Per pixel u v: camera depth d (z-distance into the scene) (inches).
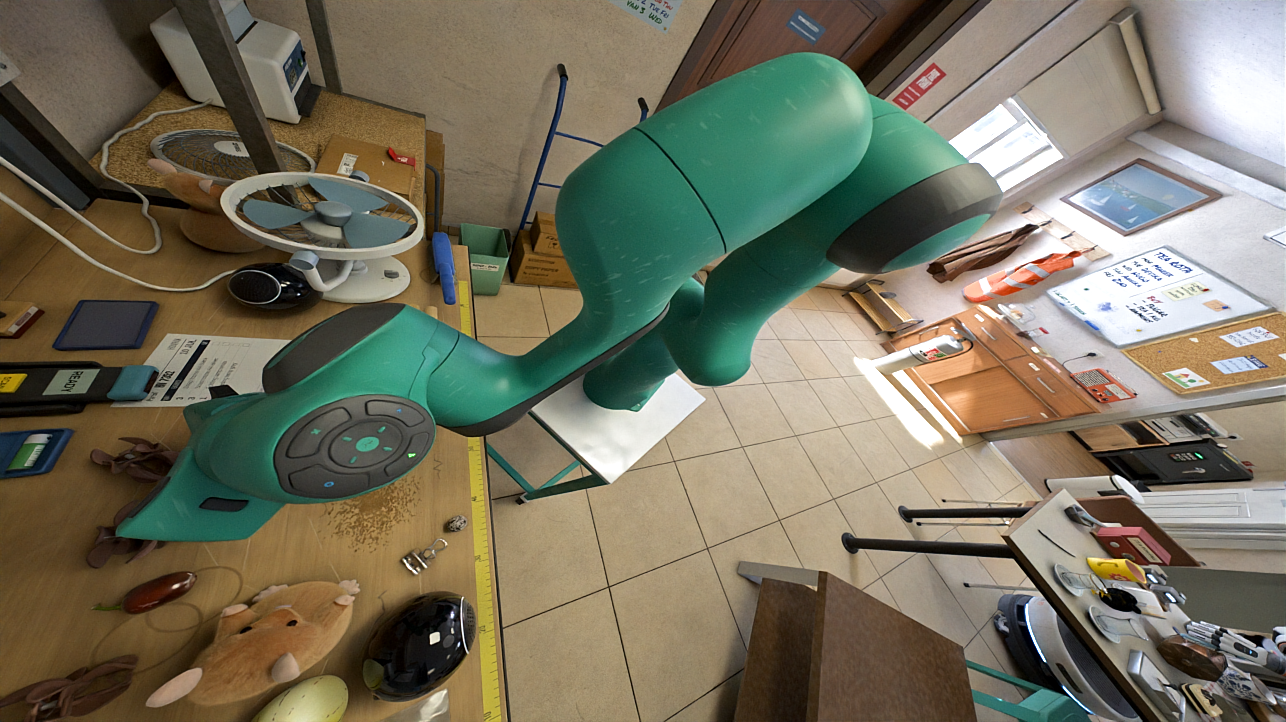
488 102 55.06
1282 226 79.96
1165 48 66.83
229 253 24.53
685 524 58.42
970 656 64.73
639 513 56.44
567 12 46.68
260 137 22.78
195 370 19.59
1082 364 104.39
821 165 6.91
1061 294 107.56
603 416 29.41
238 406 9.25
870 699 37.57
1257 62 56.73
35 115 19.94
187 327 20.74
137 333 19.30
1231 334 84.65
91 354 18.26
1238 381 83.92
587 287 8.85
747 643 50.84
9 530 13.97
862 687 38.02
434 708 15.50
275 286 20.76
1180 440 137.08
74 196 21.92
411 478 20.54
